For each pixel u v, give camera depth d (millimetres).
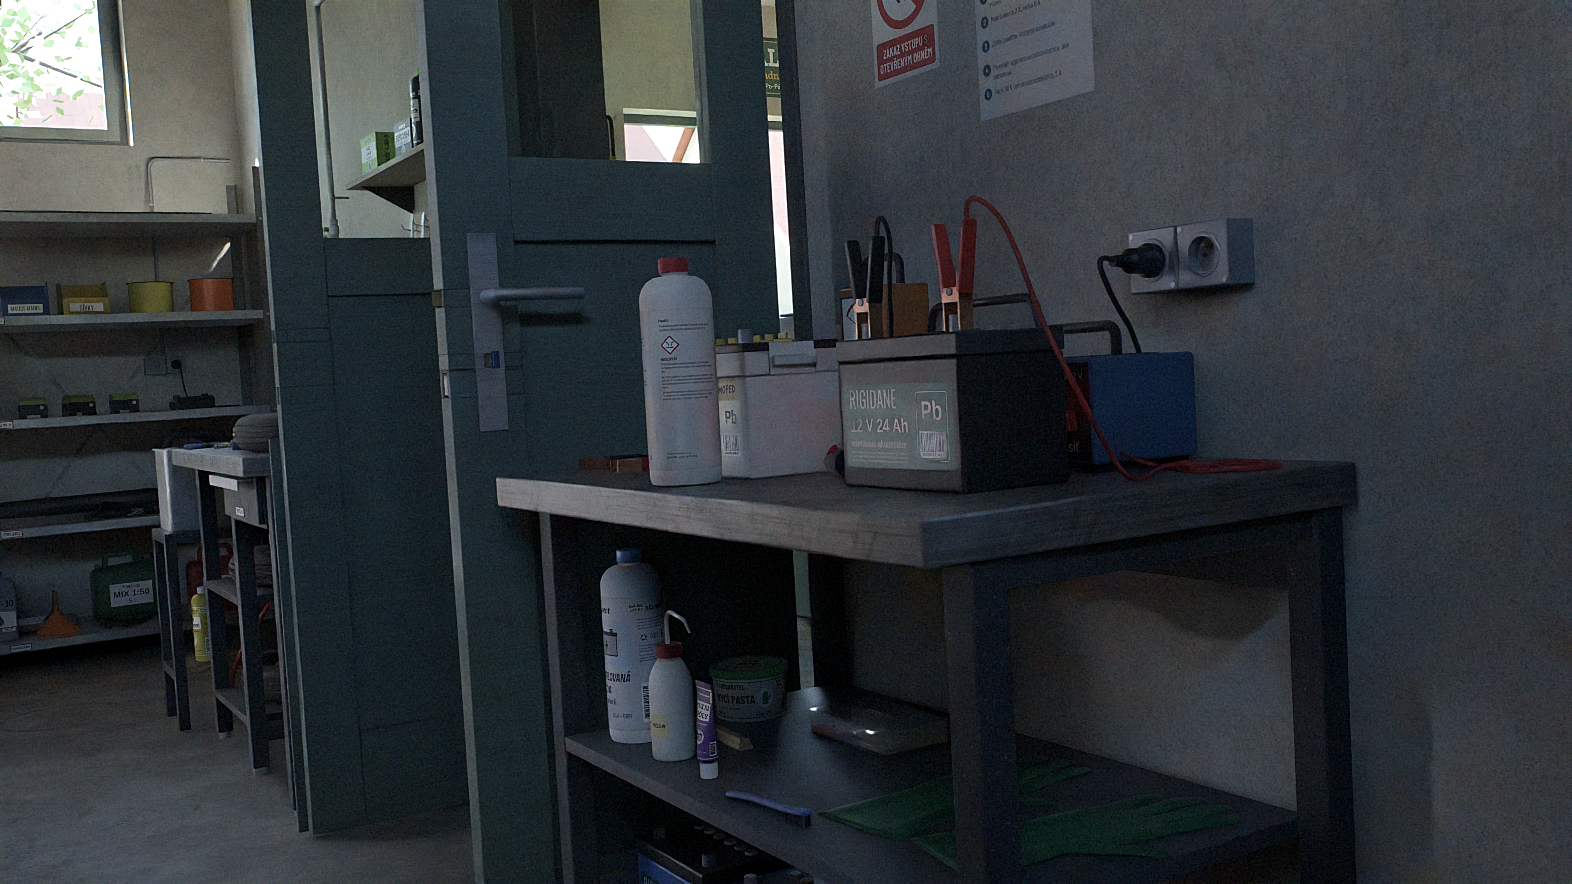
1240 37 1493
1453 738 1344
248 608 3457
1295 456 1473
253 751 3467
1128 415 1442
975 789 1173
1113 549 1248
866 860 1385
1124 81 1637
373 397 3001
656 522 1520
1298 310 1457
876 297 1418
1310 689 1407
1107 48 1656
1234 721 1569
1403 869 1401
